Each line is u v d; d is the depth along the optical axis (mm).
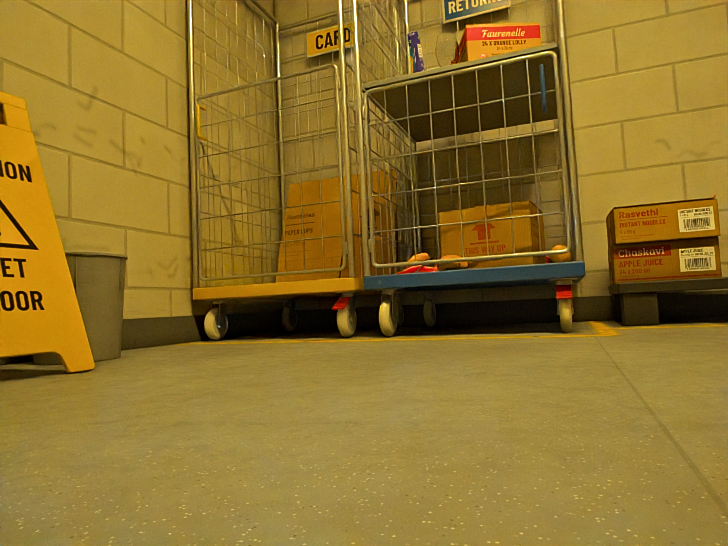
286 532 238
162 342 1766
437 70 1606
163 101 1856
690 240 1635
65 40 1489
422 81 1599
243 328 2217
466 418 453
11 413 580
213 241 2072
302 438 410
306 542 227
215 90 2151
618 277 1707
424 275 1563
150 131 1786
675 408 450
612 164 2027
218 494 292
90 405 611
